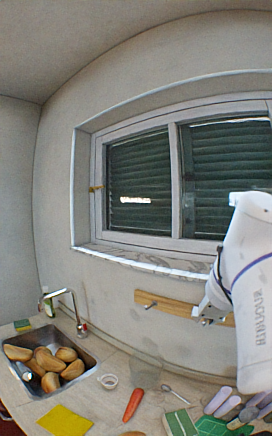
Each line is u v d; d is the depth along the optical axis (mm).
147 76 448
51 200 848
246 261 150
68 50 520
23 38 333
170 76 398
